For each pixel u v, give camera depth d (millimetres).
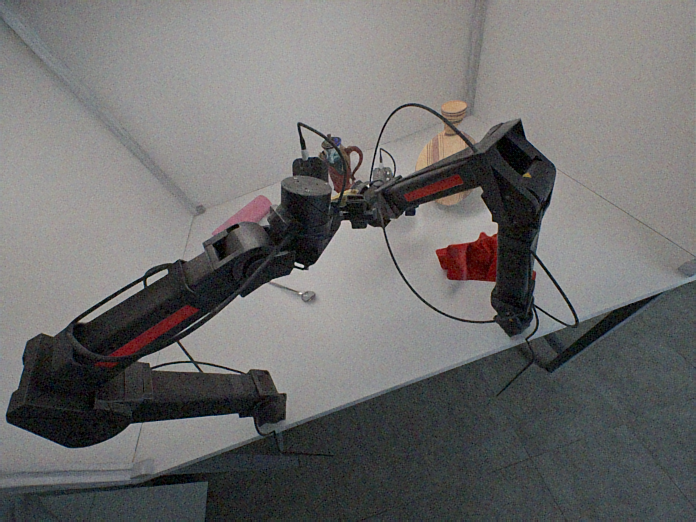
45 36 719
